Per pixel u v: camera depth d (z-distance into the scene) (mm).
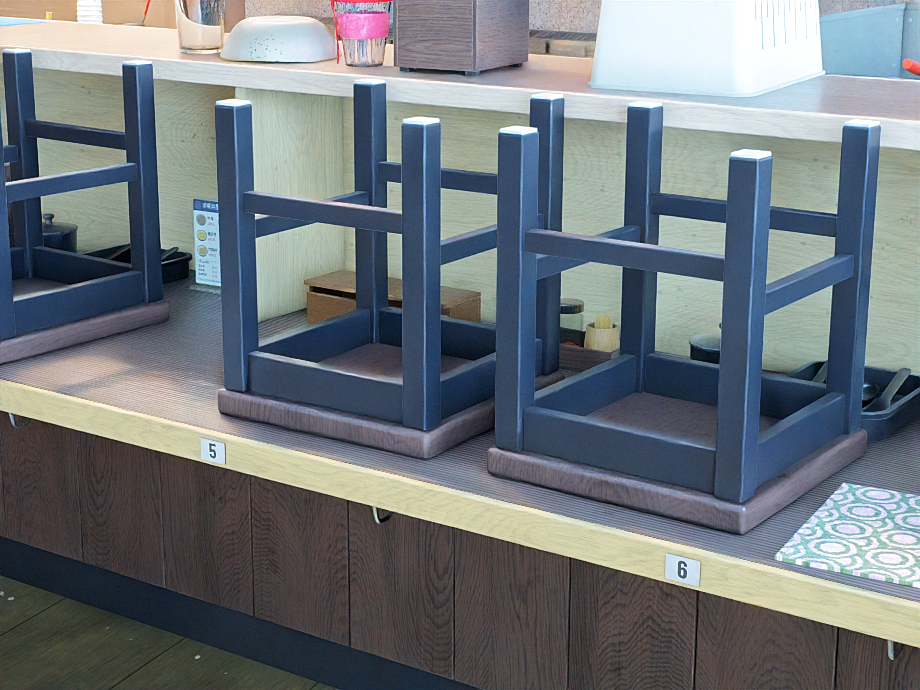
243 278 2112
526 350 1907
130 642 3178
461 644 2808
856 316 1953
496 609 2750
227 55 2543
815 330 2325
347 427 2051
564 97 2170
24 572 3435
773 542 1757
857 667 2397
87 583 3329
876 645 2373
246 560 3056
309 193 2673
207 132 2890
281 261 2642
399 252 2708
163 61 2556
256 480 2999
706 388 2098
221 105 2065
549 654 2707
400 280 2597
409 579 2843
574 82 2280
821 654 2426
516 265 1873
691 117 2073
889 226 2233
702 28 2145
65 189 2441
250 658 3109
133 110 2523
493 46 2374
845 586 1648
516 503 1864
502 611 2743
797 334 2341
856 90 2203
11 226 3096
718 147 2349
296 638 3030
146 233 2568
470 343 2289
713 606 2512
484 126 2564
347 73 2377
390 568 2862
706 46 2145
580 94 2157
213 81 2507
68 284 2714
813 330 2326
